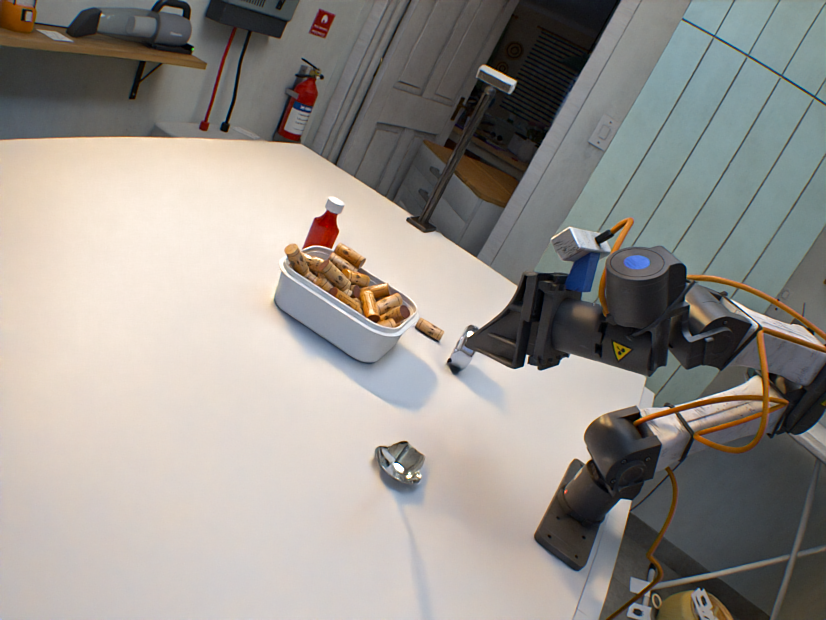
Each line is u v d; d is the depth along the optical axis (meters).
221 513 0.426
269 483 0.478
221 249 0.790
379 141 2.547
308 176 1.264
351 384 0.663
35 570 0.300
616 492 0.568
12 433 0.374
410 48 2.239
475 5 2.379
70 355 0.478
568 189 1.845
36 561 0.305
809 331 0.567
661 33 1.548
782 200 1.135
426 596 0.448
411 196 2.741
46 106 1.250
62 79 1.241
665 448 0.551
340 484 0.518
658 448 0.548
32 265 0.550
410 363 0.768
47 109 1.259
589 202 1.387
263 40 1.776
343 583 0.423
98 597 0.311
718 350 0.469
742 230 1.204
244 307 0.694
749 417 0.542
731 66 1.116
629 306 0.444
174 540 0.382
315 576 0.417
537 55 7.023
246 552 0.406
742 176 1.173
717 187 1.212
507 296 1.185
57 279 0.555
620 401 0.995
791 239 1.144
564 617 0.489
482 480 0.621
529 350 0.603
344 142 2.612
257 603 0.372
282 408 0.570
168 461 0.442
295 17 1.818
